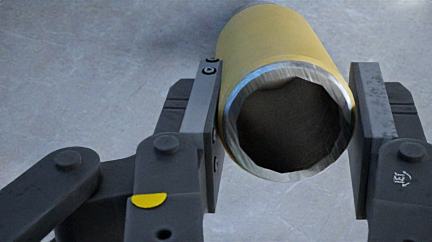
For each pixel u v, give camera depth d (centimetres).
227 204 23.0
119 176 12.1
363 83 14.1
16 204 10.7
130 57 20.8
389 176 11.0
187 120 13.1
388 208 9.5
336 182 22.7
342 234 23.6
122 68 20.9
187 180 11.1
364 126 12.6
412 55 20.9
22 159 22.2
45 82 21.1
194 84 14.4
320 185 22.8
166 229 9.3
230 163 22.4
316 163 13.7
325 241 23.7
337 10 20.3
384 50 20.8
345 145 13.5
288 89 18.3
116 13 20.2
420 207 9.5
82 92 21.3
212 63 15.3
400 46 20.8
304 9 20.2
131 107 21.5
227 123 13.3
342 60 20.9
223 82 14.0
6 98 21.3
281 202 23.0
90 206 11.6
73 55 20.7
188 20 20.3
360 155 12.9
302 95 17.2
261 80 12.9
